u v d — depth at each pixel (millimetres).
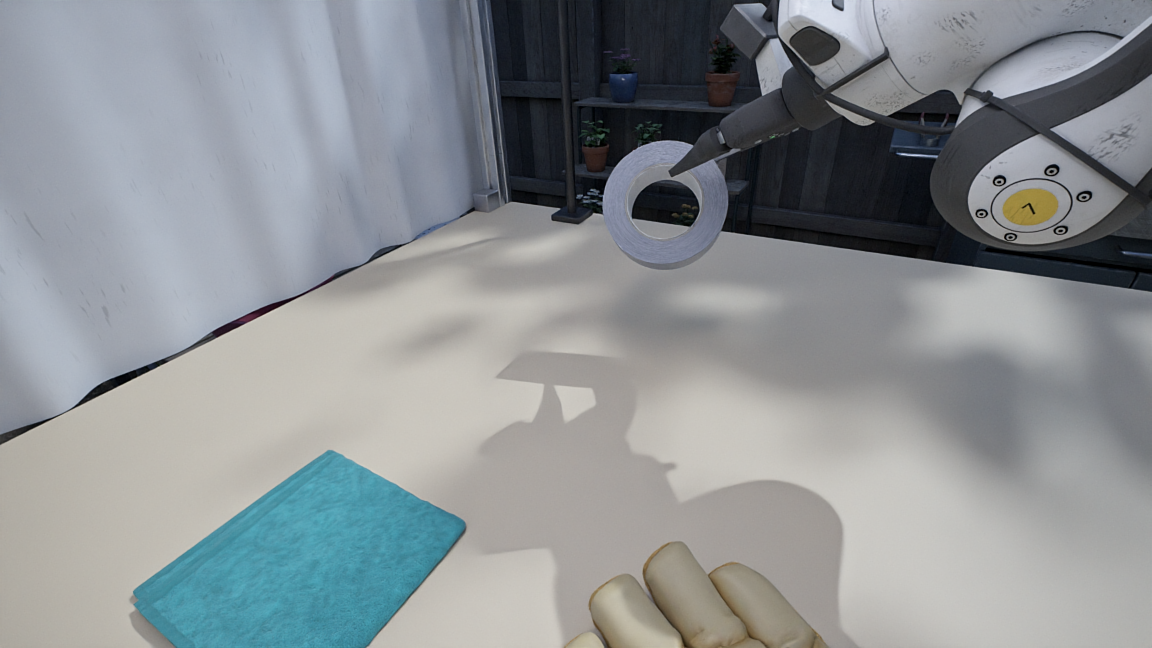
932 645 322
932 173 332
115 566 392
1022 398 514
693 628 302
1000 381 537
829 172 2292
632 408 523
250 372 604
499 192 1068
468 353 620
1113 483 422
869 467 446
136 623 354
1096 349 578
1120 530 385
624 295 730
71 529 423
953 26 324
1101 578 354
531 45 2699
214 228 664
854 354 588
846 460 454
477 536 402
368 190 862
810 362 578
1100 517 395
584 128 2669
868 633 330
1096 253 1290
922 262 783
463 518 417
